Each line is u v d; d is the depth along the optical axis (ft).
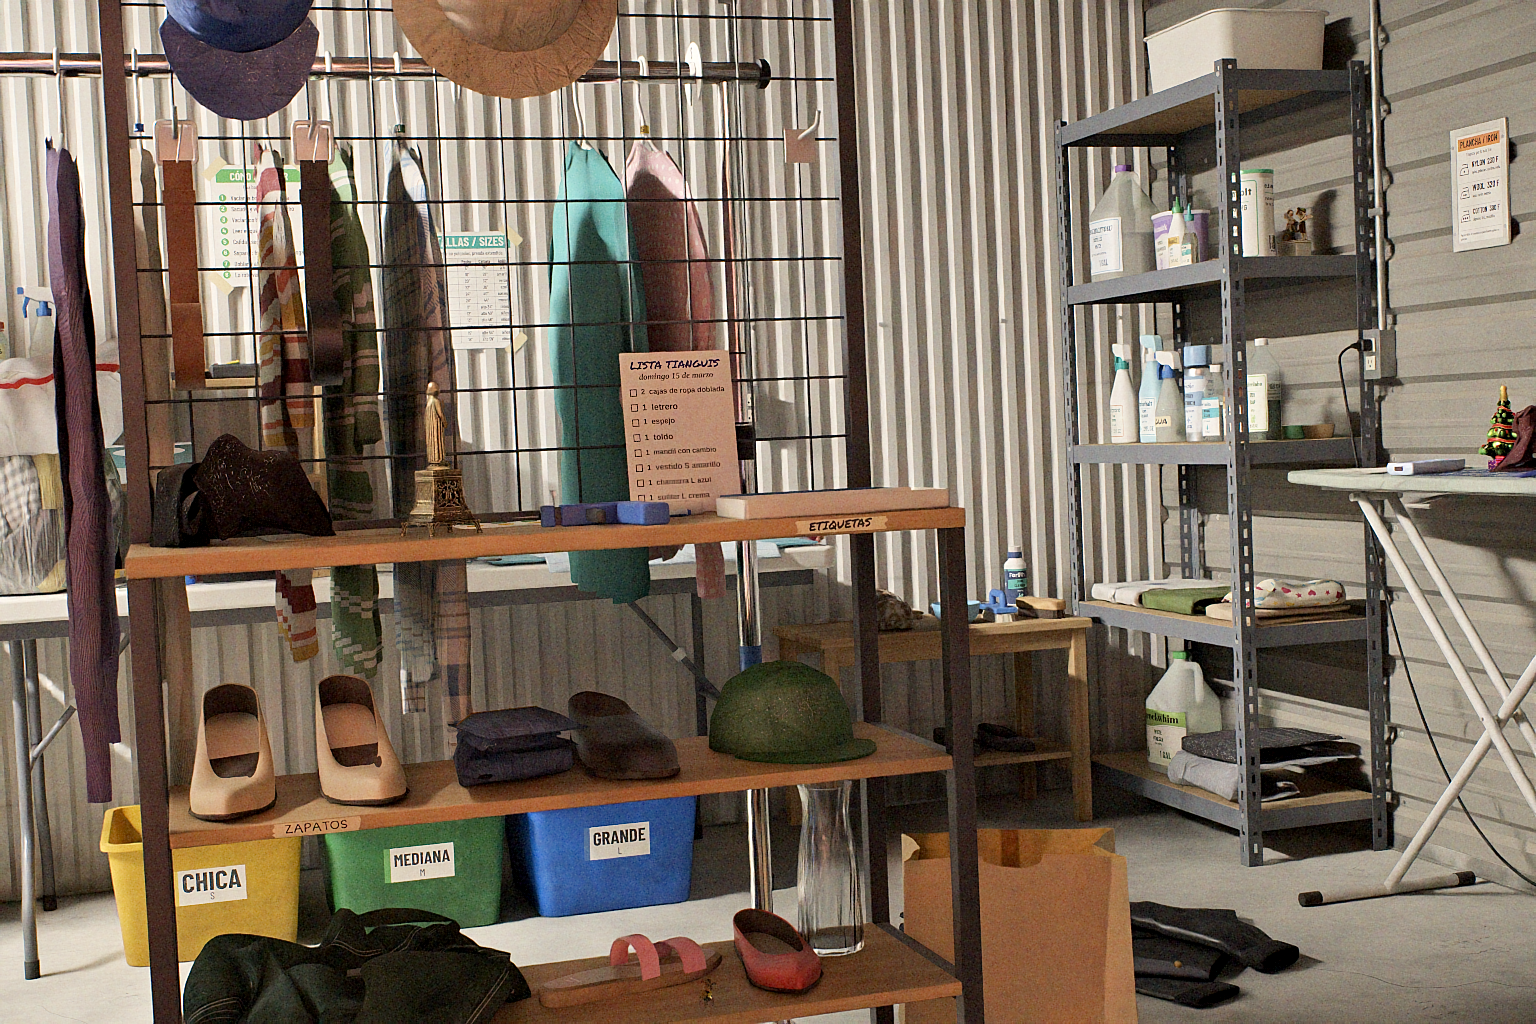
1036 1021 8.211
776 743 7.380
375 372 7.764
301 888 14.485
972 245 16.596
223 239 14.701
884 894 8.202
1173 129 16.155
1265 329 15.558
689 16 7.848
